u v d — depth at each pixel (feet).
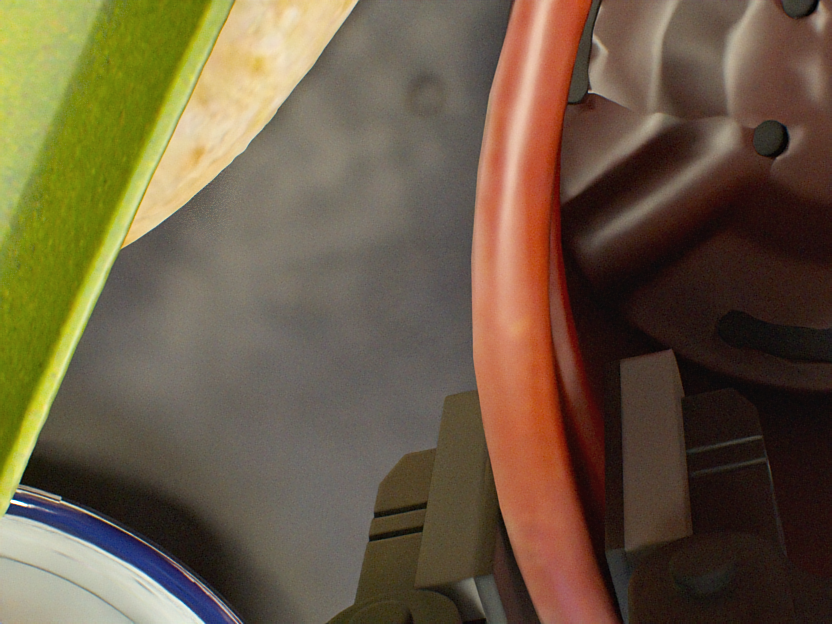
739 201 0.993
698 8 0.968
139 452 1.018
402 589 0.493
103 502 1.024
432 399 1.025
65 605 0.967
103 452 1.016
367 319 1.010
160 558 0.957
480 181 0.464
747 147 0.979
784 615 0.404
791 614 0.404
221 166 0.829
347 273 1.003
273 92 0.806
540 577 0.491
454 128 0.988
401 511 0.535
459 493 0.506
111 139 0.652
